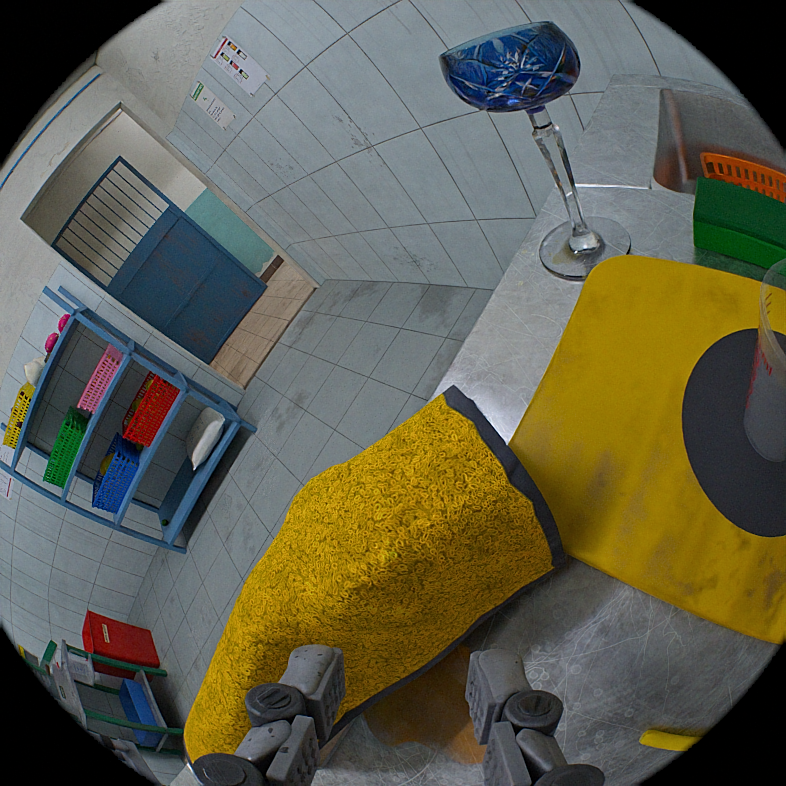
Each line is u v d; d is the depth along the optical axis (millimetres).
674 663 96
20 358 1241
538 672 134
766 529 82
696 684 79
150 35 621
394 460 127
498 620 161
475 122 787
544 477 161
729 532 95
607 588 139
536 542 124
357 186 1352
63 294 1355
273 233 2197
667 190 227
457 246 1390
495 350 255
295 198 1690
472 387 250
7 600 891
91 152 1753
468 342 274
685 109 308
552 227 285
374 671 124
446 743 130
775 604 59
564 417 170
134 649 1453
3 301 1054
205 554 1767
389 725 151
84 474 1685
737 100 186
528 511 117
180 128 1427
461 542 114
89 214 2009
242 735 94
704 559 98
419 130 915
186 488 1978
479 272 1470
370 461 133
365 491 125
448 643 132
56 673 701
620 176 267
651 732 73
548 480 159
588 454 153
